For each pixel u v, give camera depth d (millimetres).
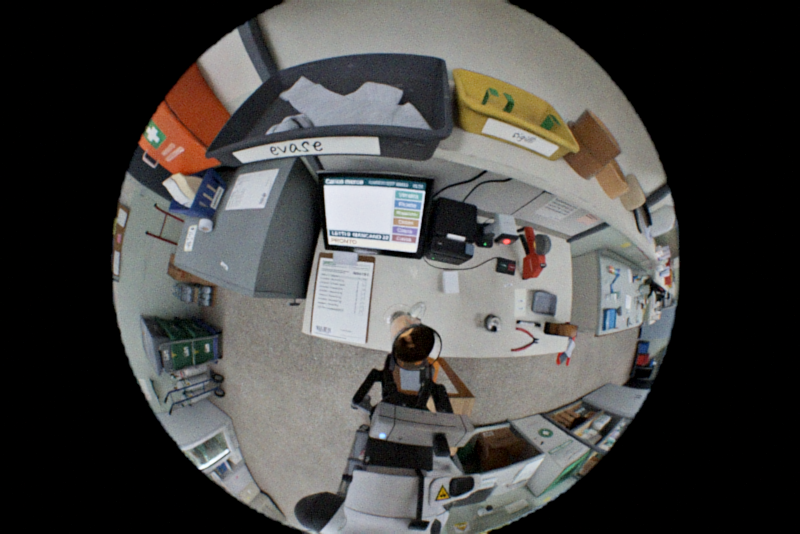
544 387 1312
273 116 196
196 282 1197
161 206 746
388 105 183
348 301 633
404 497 63
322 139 144
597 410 786
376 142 147
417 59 175
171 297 996
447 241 539
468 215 552
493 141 185
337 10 75
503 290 643
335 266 657
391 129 124
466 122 170
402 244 594
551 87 148
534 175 176
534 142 161
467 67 184
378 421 105
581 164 163
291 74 189
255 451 1084
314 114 184
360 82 208
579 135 139
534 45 80
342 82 210
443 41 142
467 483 79
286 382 1354
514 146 185
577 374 1304
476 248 674
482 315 626
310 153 166
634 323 565
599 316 613
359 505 55
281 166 475
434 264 662
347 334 611
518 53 115
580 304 795
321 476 1080
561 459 406
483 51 141
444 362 1143
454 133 185
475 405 1318
